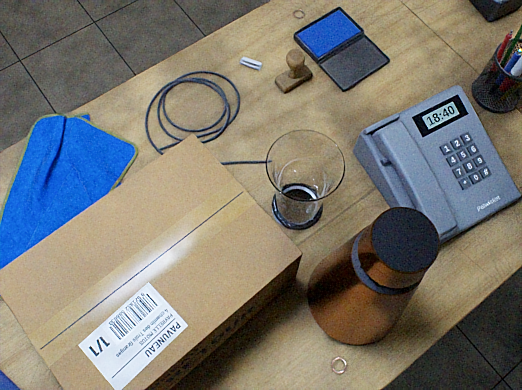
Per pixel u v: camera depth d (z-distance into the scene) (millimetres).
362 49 902
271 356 691
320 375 683
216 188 636
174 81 854
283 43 905
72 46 2007
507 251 763
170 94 854
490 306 1651
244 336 700
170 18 2080
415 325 714
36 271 587
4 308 704
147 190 632
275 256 604
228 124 831
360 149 782
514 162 825
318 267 697
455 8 952
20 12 2066
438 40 920
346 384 680
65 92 1920
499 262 756
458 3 957
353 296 558
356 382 682
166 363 551
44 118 825
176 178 640
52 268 589
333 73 879
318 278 665
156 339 560
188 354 566
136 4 2103
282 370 684
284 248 608
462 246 764
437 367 1569
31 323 563
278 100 856
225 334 652
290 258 603
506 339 1610
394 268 462
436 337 709
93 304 573
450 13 946
